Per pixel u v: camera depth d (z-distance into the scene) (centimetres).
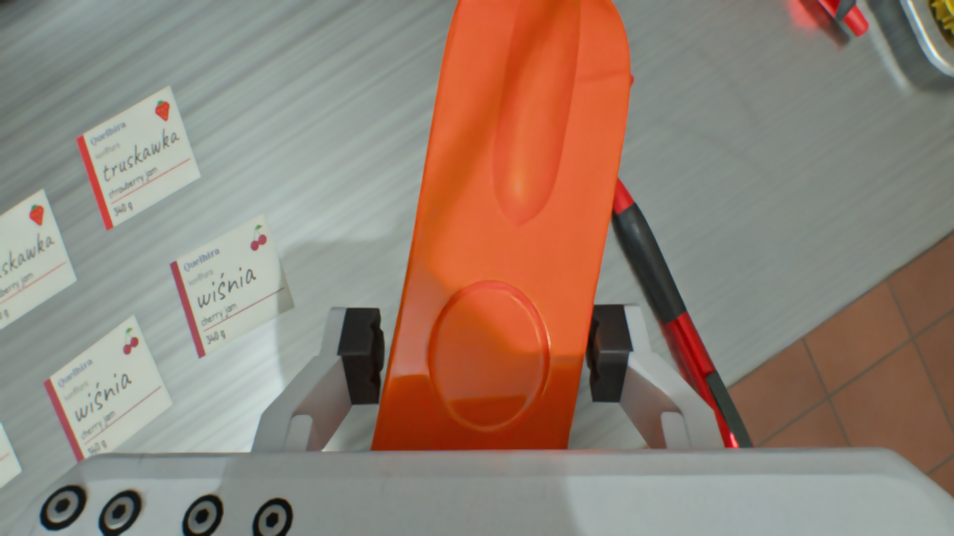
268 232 24.3
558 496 11.5
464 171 15.2
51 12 24.7
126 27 24.7
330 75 24.6
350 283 24.2
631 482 11.6
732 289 24.3
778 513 11.2
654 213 24.4
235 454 12.4
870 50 24.7
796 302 24.2
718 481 11.6
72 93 24.5
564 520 11.2
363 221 24.3
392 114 24.6
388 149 24.5
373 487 11.7
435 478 11.8
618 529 11.0
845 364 111.8
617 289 24.2
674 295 23.2
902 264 24.4
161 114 24.5
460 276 15.2
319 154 24.5
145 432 23.9
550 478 11.7
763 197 24.4
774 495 11.4
